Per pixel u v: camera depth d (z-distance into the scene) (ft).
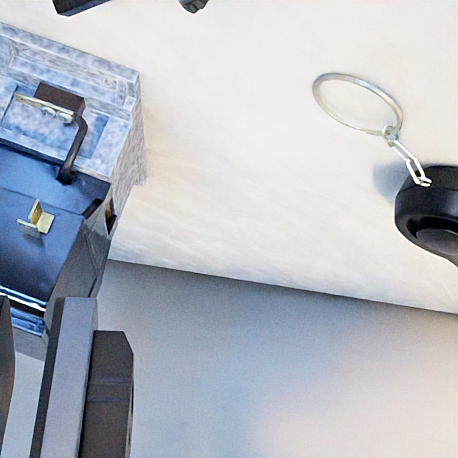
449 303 1.510
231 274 1.765
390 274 1.487
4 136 1.225
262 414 1.695
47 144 1.224
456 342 1.577
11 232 1.145
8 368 0.630
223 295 1.843
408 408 1.570
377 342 1.645
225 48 1.054
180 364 1.825
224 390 1.754
